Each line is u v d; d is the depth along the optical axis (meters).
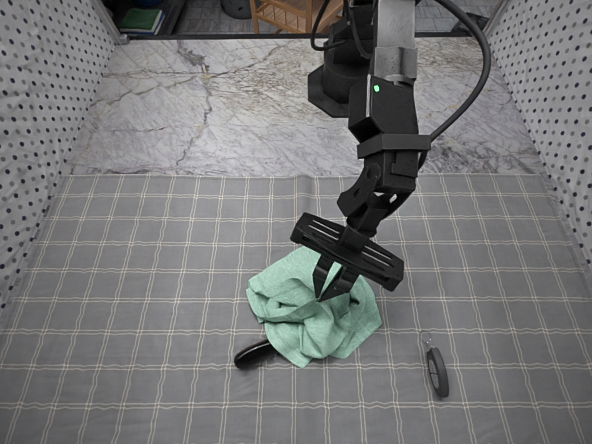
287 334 0.464
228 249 0.556
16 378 0.464
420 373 0.462
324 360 0.471
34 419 0.440
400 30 0.309
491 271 0.533
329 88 0.696
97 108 0.721
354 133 0.314
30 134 0.565
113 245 0.561
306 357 0.466
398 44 0.309
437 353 0.444
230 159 0.649
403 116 0.296
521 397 0.447
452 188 0.611
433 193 0.606
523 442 0.423
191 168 0.640
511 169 0.631
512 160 0.642
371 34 0.584
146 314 0.505
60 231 0.575
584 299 0.510
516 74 0.712
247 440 0.426
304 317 0.452
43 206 0.593
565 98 0.582
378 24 0.310
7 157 0.520
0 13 0.509
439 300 0.511
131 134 0.683
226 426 0.434
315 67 0.780
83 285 0.528
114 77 0.769
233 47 0.819
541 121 0.640
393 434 0.428
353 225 0.341
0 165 0.508
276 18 1.473
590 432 0.427
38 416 0.442
